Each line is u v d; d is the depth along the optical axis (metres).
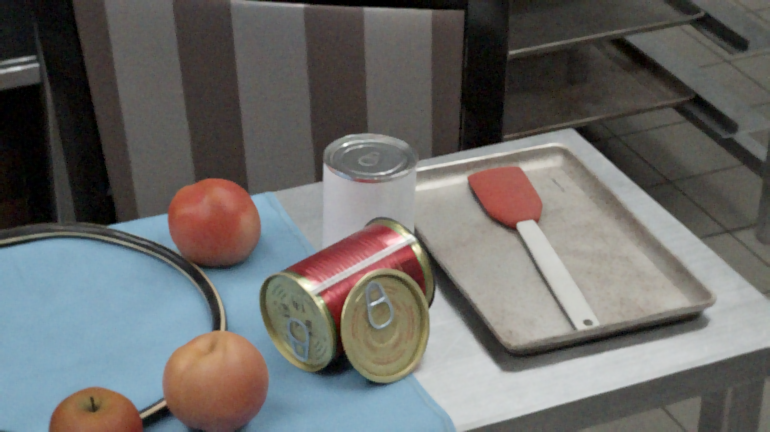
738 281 1.598
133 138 1.982
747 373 1.526
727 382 1.521
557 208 1.697
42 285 1.578
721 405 1.582
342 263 1.456
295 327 1.467
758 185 3.512
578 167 1.744
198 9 1.838
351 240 1.485
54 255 1.620
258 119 1.929
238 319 1.536
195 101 1.926
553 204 1.704
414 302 1.480
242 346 1.372
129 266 1.606
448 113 1.901
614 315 1.546
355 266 1.457
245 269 1.603
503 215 1.667
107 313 1.542
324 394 1.447
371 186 1.525
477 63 1.856
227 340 1.371
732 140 3.352
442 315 1.548
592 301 1.564
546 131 3.166
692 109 3.262
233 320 1.535
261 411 1.427
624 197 1.721
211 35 1.859
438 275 1.601
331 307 1.429
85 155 2.018
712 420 1.602
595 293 1.575
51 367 1.474
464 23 1.833
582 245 1.642
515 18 3.198
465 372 1.477
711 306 1.537
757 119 3.232
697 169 3.564
